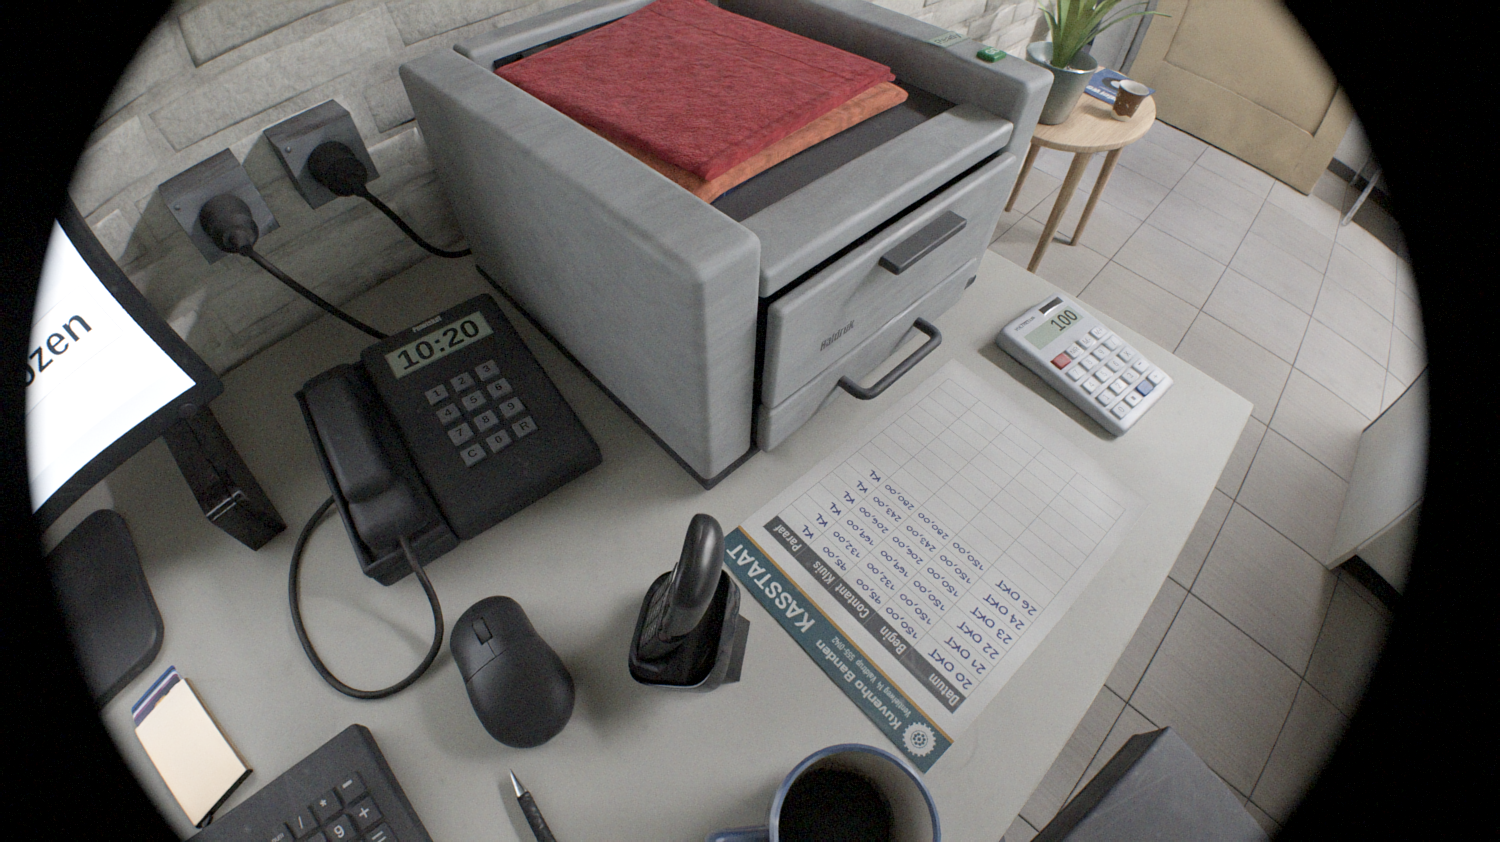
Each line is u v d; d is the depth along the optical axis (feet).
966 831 1.121
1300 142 6.415
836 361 1.514
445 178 1.687
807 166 1.328
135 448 1.228
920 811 0.934
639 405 1.554
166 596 1.387
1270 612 3.693
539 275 1.543
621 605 1.405
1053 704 1.262
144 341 1.128
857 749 0.953
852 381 1.577
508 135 1.211
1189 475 1.601
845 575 1.443
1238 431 1.688
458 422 1.548
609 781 1.185
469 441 1.525
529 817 1.117
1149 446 1.659
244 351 1.896
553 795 1.167
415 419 1.541
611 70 1.458
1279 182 6.899
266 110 1.528
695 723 1.254
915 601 1.404
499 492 1.467
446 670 1.312
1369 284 5.778
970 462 1.628
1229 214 6.387
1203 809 1.659
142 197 1.403
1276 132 6.586
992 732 1.233
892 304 1.504
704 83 1.408
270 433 1.694
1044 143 4.147
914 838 0.953
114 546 1.415
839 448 1.656
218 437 1.556
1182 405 1.746
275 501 1.560
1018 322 1.858
